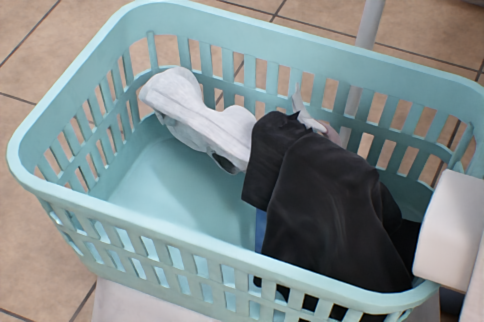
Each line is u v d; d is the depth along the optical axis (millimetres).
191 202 1086
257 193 952
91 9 1672
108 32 1039
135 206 1081
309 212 909
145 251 926
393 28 1641
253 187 951
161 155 1132
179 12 1075
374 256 881
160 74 1098
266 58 1062
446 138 1471
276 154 908
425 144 1039
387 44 1613
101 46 1031
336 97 1053
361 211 861
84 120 1024
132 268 968
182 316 996
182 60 1105
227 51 1077
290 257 964
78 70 1001
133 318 1023
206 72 1101
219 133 970
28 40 1618
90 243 1047
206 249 850
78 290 1285
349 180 857
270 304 906
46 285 1290
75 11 1668
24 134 938
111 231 920
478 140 978
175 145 1143
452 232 762
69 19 1654
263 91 1085
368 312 846
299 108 1006
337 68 1035
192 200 1087
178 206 1082
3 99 1524
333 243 893
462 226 762
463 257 770
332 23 1648
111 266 985
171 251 1040
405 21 1653
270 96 1084
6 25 1644
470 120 994
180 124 1092
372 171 864
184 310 995
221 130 971
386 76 1017
